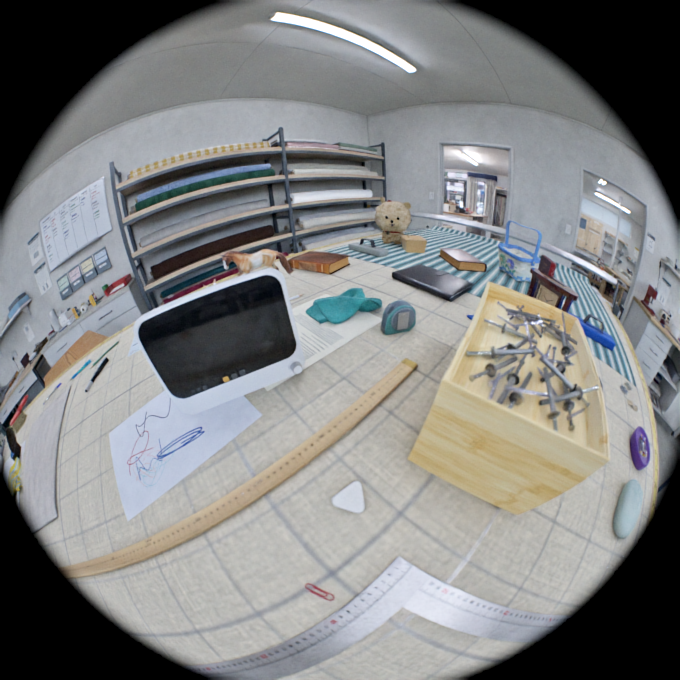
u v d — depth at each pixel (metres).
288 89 1.274
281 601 0.103
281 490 0.214
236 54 0.448
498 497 0.154
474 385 0.165
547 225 1.476
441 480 0.207
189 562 0.120
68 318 0.921
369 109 2.003
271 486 0.212
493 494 0.158
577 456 0.077
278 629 0.070
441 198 2.410
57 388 0.321
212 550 0.141
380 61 0.772
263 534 0.168
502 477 0.140
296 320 0.512
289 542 0.163
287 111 1.652
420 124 1.872
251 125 1.541
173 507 0.175
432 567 0.125
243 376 0.320
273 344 0.320
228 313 0.269
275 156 1.826
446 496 0.189
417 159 2.273
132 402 0.316
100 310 1.120
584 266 0.569
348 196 2.627
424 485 0.206
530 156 1.156
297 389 0.343
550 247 0.702
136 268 1.284
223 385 0.309
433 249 1.005
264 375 0.338
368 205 3.017
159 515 0.159
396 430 0.272
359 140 2.488
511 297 0.269
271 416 0.303
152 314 0.218
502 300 0.283
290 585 0.121
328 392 0.335
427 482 0.208
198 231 1.542
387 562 0.140
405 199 2.805
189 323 0.246
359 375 0.359
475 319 0.210
